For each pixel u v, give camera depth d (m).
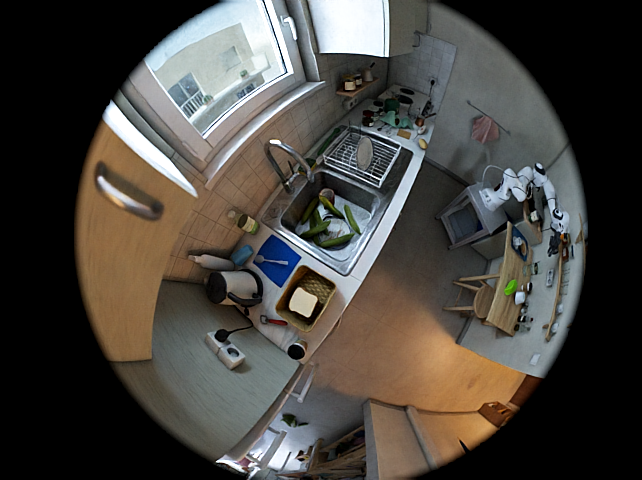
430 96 0.947
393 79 1.002
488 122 0.677
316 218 0.849
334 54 0.451
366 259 0.634
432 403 0.855
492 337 0.667
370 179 0.729
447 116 1.026
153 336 0.157
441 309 1.259
